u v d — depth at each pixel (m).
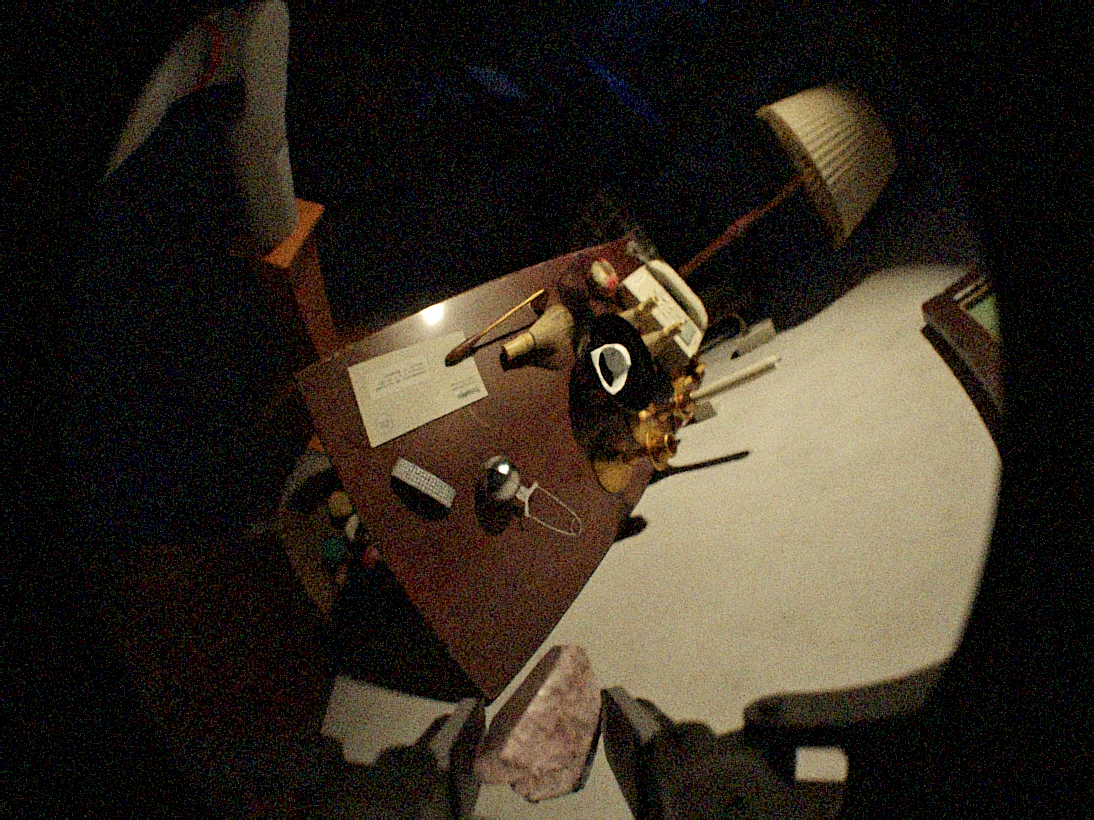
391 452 0.291
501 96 1.230
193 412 0.573
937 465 0.082
